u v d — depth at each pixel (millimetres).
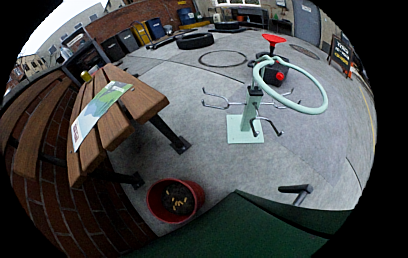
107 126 234
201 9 2725
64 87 461
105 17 1465
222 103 741
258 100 366
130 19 2081
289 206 56
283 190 143
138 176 603
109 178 403
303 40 1382
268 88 122
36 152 115
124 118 232
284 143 494
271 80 686
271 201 95
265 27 1999
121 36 2115
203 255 60
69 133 305
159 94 239
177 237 210
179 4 2352
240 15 2141
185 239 158
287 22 1084
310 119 495
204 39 1286
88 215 217
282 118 569
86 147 221
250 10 1468
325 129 414
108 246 140
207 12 2767
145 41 2733
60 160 210
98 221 231
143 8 1923
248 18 1939
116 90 317
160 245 184
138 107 235
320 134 420
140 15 2135
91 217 221
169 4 2197
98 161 209
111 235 208
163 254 102
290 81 698
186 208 373
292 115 555
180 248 111
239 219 113
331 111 436
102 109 280
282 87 687
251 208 121
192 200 388
